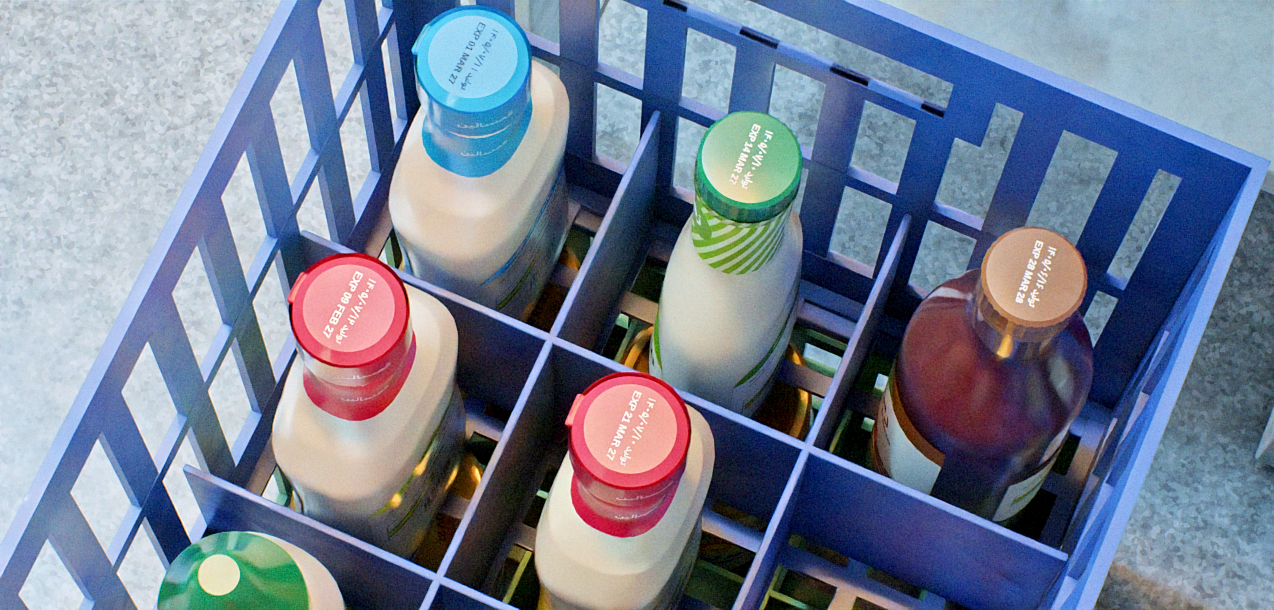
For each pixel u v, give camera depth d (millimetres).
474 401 1193
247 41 1450
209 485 1074
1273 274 1416
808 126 1438
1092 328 1408
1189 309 975
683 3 1027
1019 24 1128
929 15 1129
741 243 1012
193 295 1411
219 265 1008
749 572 1060
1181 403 1397
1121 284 1081
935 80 1445
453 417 1121
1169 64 1123
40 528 927
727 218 994
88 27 1452
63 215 1423
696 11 1026
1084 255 1068
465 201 1059
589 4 1054
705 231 1018
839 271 1184
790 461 1092
